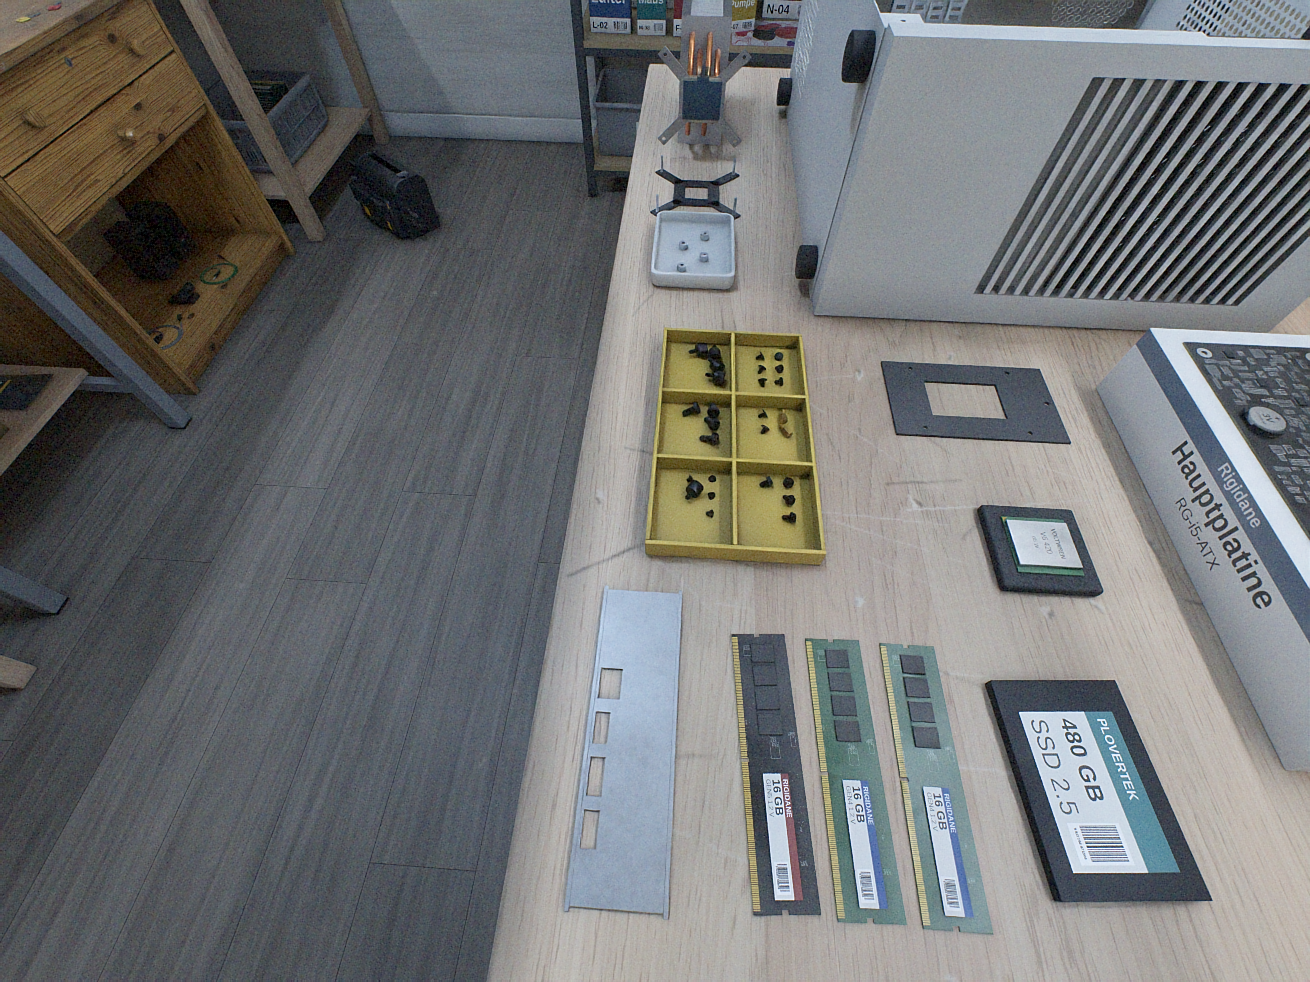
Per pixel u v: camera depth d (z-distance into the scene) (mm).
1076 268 446
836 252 445
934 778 295
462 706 1157
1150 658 332
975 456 413
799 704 316
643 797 289
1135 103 351
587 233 2077
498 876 999
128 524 1389
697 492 382
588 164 2110
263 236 1923
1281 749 301
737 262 540
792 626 341
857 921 262
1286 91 341
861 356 470
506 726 1137
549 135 2429
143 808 1054
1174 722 312
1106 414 436
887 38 342
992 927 262
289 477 1469
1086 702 311
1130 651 334
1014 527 367
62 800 1061
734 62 566
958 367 461
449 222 2111
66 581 1305
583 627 340
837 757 300
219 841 1026
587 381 1664
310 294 1877
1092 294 462
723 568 362
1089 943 259
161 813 1050
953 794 291
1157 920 264
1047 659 331
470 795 1069
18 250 1145
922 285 465
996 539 366
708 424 417
